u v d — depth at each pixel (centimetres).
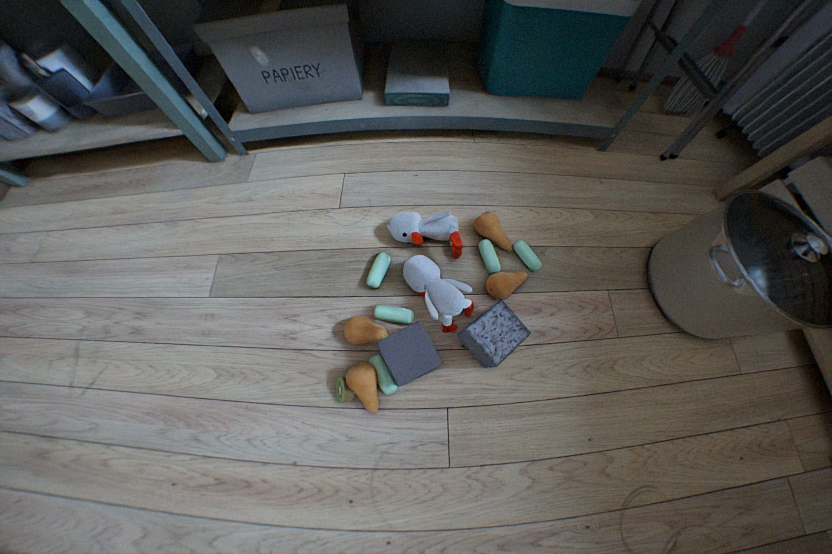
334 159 79.0
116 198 75.5
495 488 49.0
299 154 80.2
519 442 52.2
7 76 62.2
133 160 81.8
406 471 50.3
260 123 72.3
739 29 65.3
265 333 60.2
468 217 71.4
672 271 55.8
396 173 76.8
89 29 40.4
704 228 49.3
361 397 50.8
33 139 67.1
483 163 78.5
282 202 73.4
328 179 76.1
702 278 48.4
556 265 66.7
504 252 67.9
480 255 67.5
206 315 61.4
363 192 74.3
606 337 60.0
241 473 49.1
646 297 63.7
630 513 46.2
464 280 65.2
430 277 57.6
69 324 59.7
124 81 74.4
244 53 57.2
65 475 46.7
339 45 59.1
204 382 55.6
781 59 64.6
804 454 48.6
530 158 79.8
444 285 56.2
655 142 85.2
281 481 48.9
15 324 59.2
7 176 73.8
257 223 71.0
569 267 66.6
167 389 54.7
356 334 53.7
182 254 67.7
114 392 53.8
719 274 41.4
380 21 83.1
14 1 61.9
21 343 57.3
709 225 48.2
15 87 64.7
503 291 57.9
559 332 60.6
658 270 60.2
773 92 70.1
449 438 52.7
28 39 71.6
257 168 78.5
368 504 47.8
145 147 84.1
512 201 73.6
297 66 62.6
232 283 64.6
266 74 63.2
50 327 59.2
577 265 66.8
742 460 48.9
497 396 55.8
